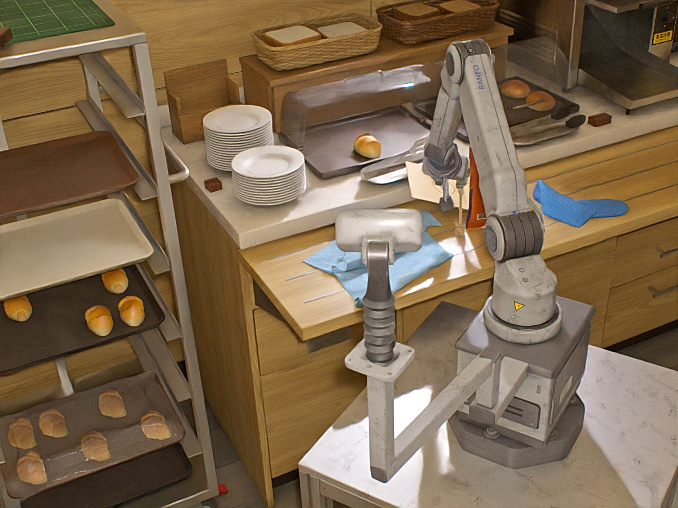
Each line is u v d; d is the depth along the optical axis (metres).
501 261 1.386
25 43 1.531
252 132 2.005
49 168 1.831
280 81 2.187
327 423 2.254
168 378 2.052
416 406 1.582
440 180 1.864
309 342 2.099
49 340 1.898
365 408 1.583
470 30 2.418
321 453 1.491
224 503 2.323
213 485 2.149
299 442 2.239
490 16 2.419
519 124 2.156
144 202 2.426
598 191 2.033
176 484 2.169
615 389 1.599
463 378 1.177
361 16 2.374
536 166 2.156
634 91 2.327
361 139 2.104
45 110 2.185
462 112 1.453
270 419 2.155
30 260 1.852
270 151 1.984
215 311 2.229
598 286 2.502
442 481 1.426
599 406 1.562
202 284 2.280
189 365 1.946
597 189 2.041
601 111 2.301
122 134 2.306
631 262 2.520
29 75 2.129
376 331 0.934
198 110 2.288
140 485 2.162
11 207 1.689
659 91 2.321
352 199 1.943
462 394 1.158
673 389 1.592
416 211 0.924
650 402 1.565
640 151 2.203
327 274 1.780
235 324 2.075
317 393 2.188
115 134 1.958
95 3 1.731
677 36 2.580
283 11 2.353
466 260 1.803
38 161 1.862
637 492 1.389
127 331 1.914
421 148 2.077
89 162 1.848
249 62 2.293
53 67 2.146
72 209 2.018
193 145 2.225
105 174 1.795
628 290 2.575
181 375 2.036
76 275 1.771
